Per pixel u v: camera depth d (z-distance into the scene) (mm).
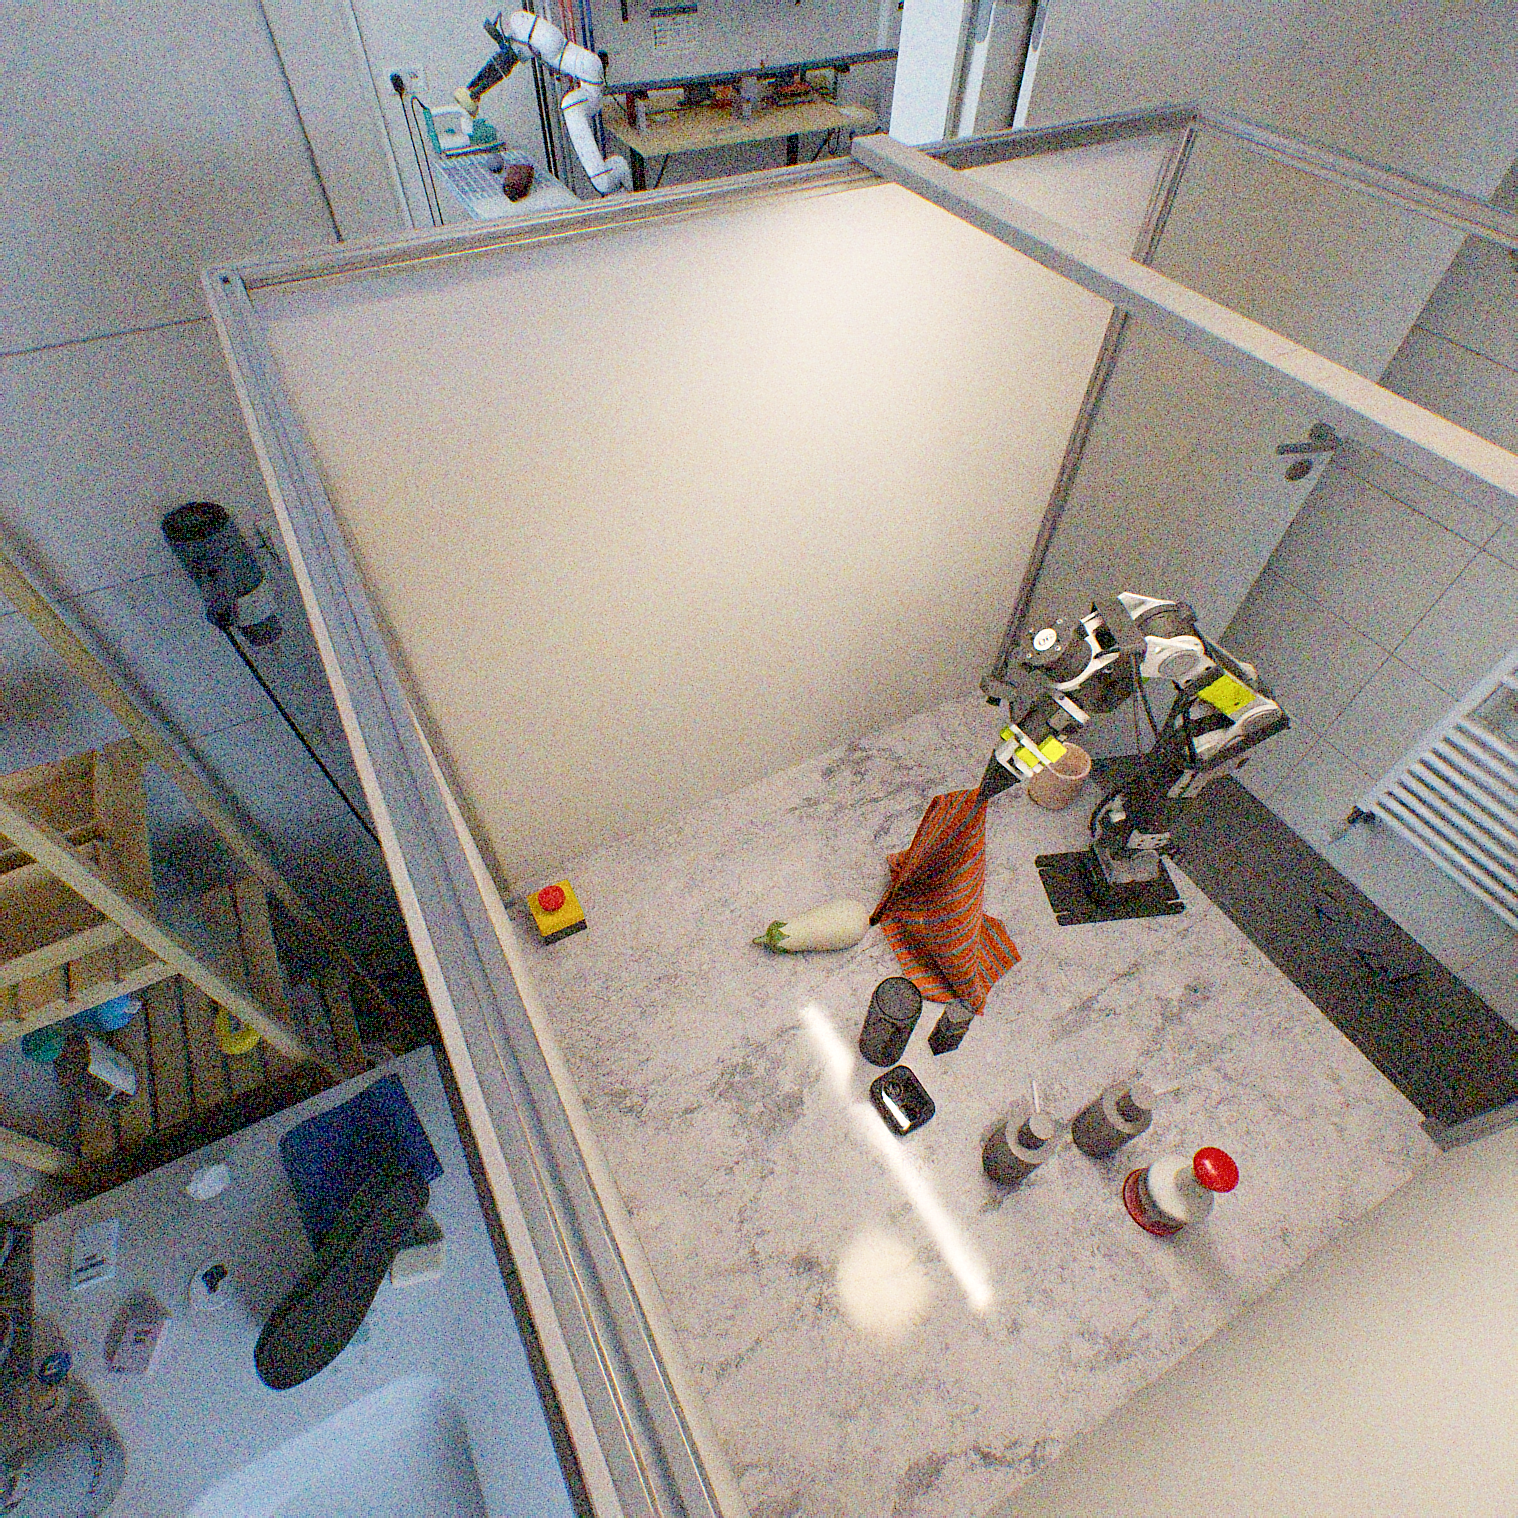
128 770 1012
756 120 3535
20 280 873
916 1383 968
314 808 1583
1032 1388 966
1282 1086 1182
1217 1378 835
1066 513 1754
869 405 1015
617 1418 208
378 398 743
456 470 825
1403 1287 746
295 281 638
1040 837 1438
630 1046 1206
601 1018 1231
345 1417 872
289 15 818
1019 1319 1007
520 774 1188
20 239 851
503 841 1278
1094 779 2463
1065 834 1443
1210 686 940
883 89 3977
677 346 843
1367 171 796
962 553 1315
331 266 641
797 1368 975
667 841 1423
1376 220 1368
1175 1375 938
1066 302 1048
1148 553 1877
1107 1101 1044
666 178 3851
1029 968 1288
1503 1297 600
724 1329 997
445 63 3198
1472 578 1740
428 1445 931
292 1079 1145
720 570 1091
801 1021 1232
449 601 928
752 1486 910
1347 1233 1047
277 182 914
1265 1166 1117
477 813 1175
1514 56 1212
